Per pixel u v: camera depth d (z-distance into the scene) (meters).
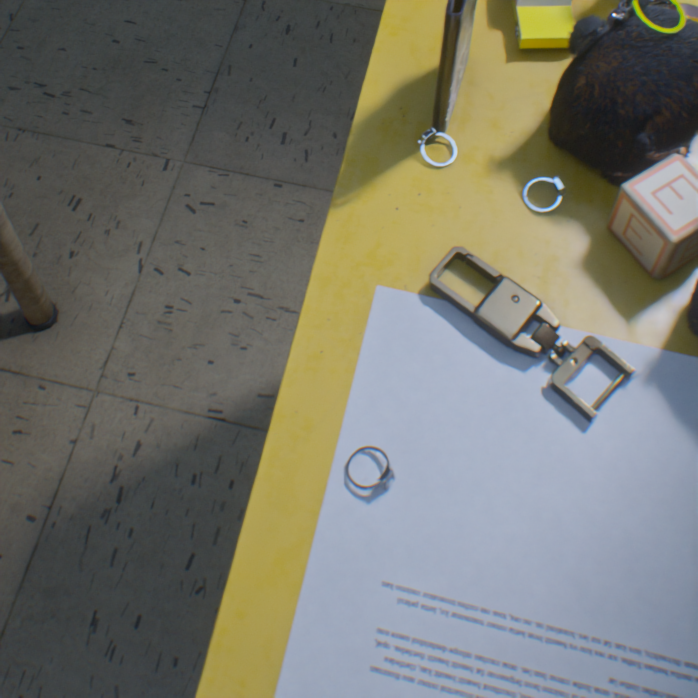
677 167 0.537
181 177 1.341
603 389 0.507
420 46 0.637
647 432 0.494
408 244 0.554
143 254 1.273
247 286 1.249
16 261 1.097
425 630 0.442
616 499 0.475
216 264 1.266
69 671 1.001
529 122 0.603
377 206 0.568
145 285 1.248
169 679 0.998
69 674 1.000
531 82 0.621
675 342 0.522
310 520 0.469
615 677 0.432
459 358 0.515
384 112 0.606
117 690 0.992
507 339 0.512
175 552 1.067
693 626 0.444
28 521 1.084
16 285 1.128
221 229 1.295
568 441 0.491
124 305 1.232
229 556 1.065
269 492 0.476
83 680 0.997
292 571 0.456
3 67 1.447
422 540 0.464
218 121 1.395
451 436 0.492
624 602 0.449
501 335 0.514
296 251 1.278
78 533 1.077
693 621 0.445
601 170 0.570
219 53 1.466
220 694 0.427
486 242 0.555
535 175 0.581
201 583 1.050
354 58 1.463
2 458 1.123
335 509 0.471
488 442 0.490
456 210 0.567
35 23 1.496
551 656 0.436
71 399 1.163
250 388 1.172
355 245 0.553
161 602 1.039
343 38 1.485
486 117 0.605
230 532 1.079
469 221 0.563
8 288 1.244
